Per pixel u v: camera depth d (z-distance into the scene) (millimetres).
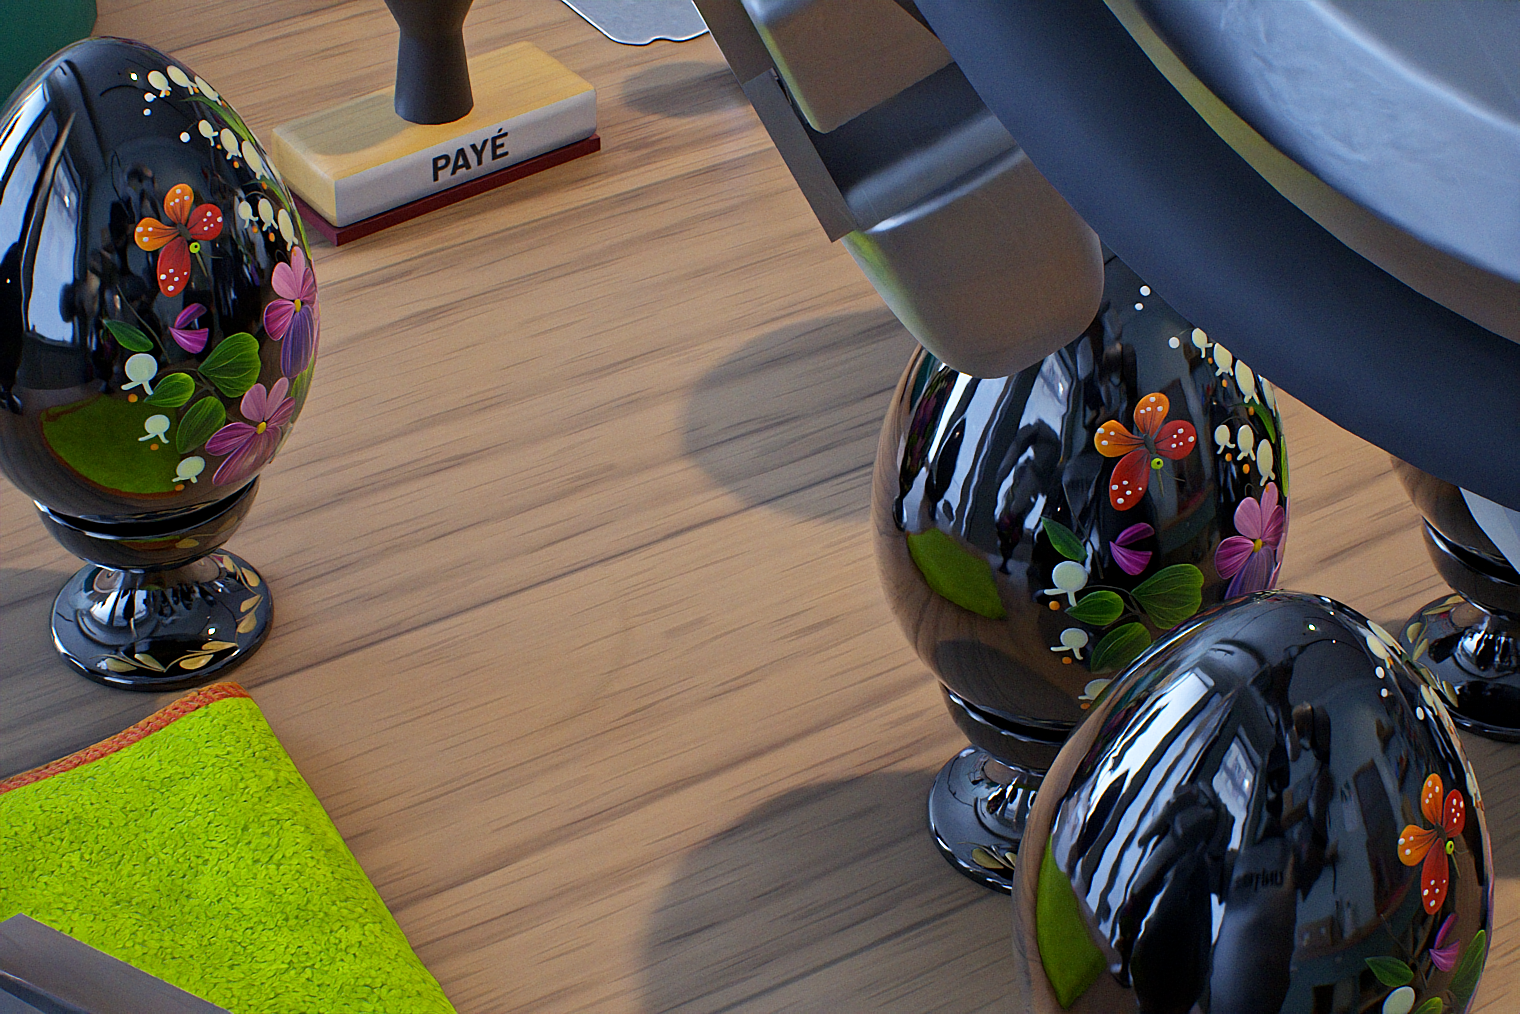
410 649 539
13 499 569
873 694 533
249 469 503
